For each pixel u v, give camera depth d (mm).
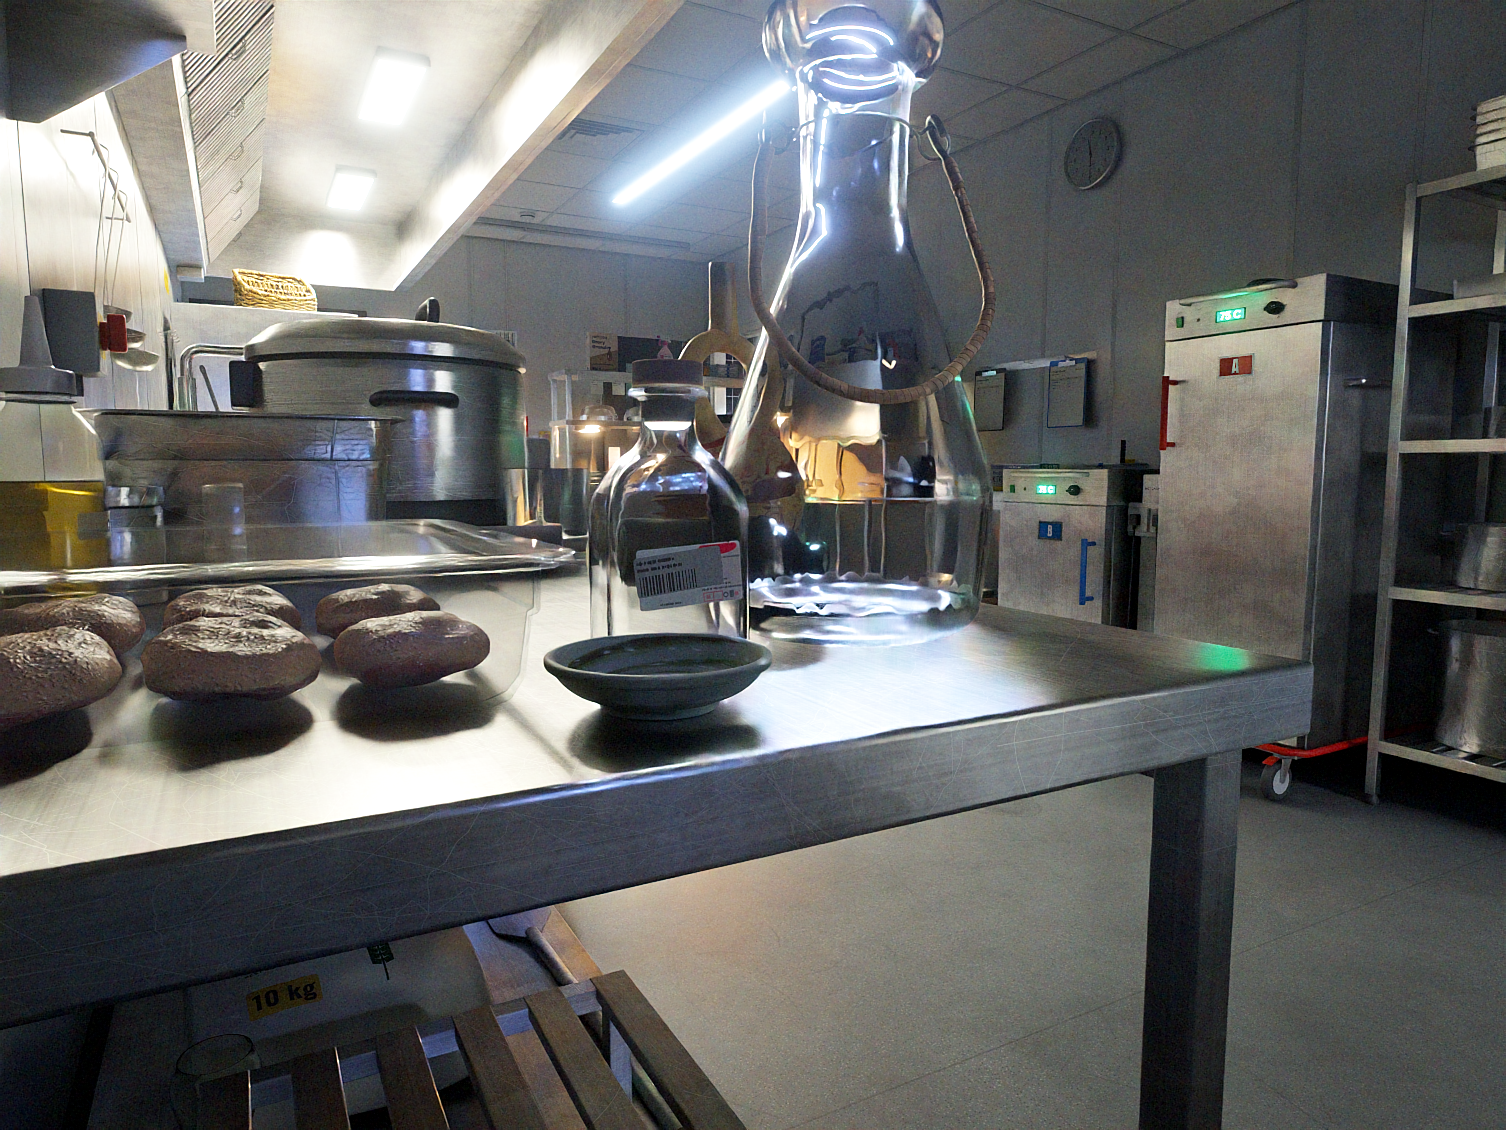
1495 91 2920
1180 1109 509
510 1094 815
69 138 1825
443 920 284
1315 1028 1684
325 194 4871
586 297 7326
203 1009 1165
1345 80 3306
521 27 3030
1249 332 2845
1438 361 2955
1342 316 2692
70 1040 1379
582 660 417
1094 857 2426
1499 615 2979
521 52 3171
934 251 5264
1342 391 2724
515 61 3240
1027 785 398
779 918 2098
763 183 534
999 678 453
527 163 3237
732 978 1851
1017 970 1880
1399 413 2685
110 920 243
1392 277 3204
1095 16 3542
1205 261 3812
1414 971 1875
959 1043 1641
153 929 248
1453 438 3067
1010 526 3767
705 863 326
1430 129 3082
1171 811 505
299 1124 778
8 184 1286
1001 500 3961
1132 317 4133
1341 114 3323
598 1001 976
